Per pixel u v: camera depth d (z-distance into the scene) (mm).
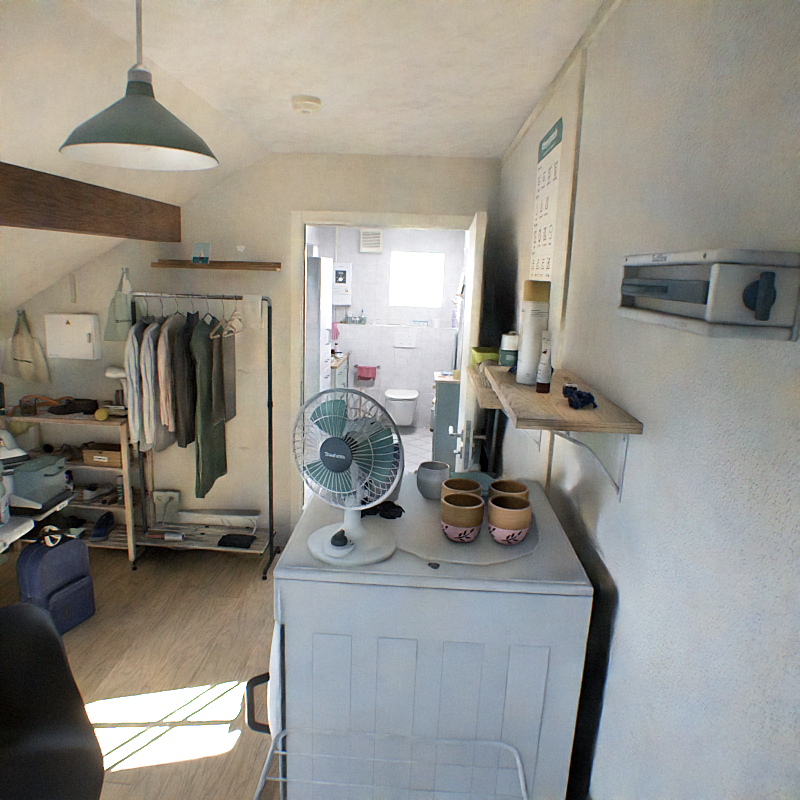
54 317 3622
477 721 1183
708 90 832
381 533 1240
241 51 1810
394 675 1169
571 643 1137
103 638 2872
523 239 2486
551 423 1049
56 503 2232
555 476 1710
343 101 2341
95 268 3632
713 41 817
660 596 931
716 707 733
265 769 1057
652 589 965
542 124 2143
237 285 3609
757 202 698
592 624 1279
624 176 1201
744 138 730
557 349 1696
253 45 1757
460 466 2855
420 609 1138
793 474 608
